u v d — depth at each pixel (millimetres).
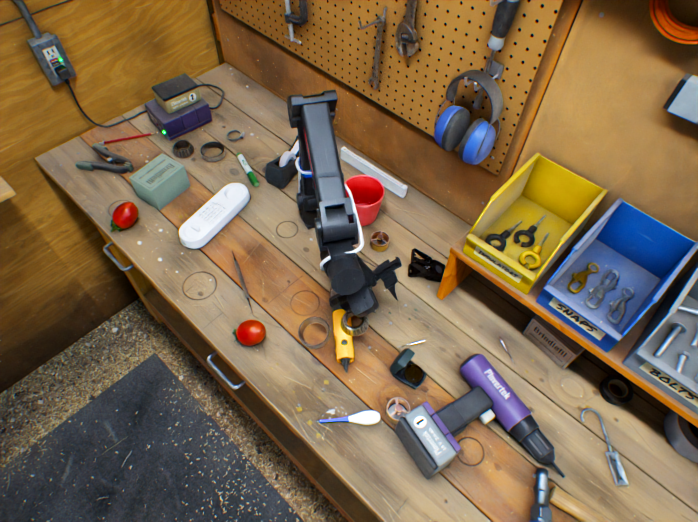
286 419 1009
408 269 1223
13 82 1324
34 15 1270
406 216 1327
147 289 1937
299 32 1301
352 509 1516
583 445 990
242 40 1557
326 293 1183
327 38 1237
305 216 1267
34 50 1271
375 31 1111
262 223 1303
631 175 908
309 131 904
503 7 830
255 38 1500
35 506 1718
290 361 1082
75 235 1755
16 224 1567
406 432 931
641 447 990
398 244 1272
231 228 1291
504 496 932
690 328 915
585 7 795
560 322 921
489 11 890
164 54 1593
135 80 1573
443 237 1289
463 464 964
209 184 1380
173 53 1615
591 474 959
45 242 1682
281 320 1139
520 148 1048
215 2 1538
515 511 918
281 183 1353
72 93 1386
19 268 1669
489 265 976
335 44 1230
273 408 1033
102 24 1401
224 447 1844
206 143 1447
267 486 1769
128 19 1445
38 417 1896
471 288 1199
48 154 1435
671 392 835
